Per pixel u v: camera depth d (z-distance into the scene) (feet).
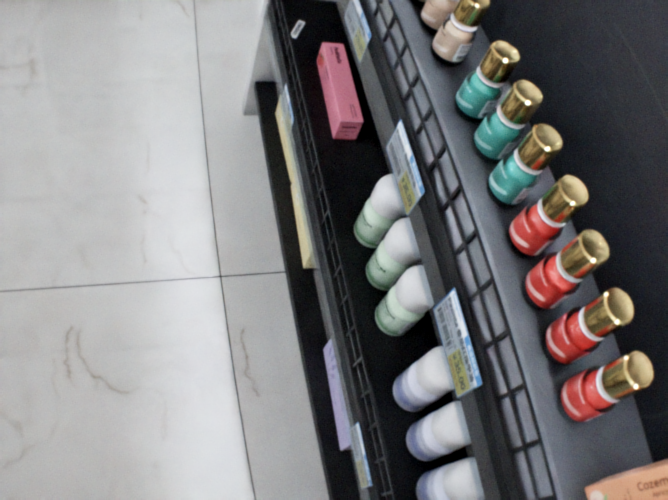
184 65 3.814
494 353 1.233
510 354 1.242
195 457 2.674
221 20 4.119
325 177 2.415
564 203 1.194
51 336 2.748
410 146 1.492
